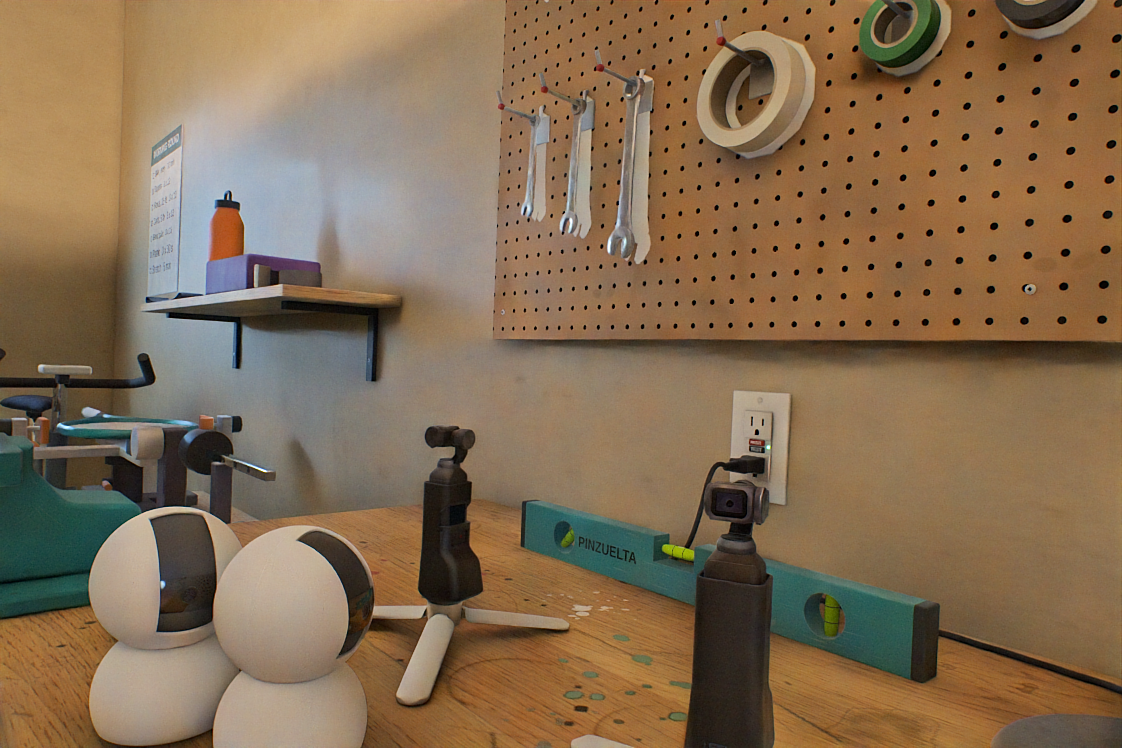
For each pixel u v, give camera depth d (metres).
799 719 0.458
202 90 2.390
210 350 2.273
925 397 0.674
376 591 0.674
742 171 0.799
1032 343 0.611
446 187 1.286
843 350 0.734
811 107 0.739
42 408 2.678
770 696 0.338
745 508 0.317
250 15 2.060
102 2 3.253
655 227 0.890
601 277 0.958
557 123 1.030
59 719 0.421
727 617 0.321
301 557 0.367
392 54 1.441
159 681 0.396
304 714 0.363
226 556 0.416
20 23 3.072
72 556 0.635
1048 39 0.585
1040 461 0.605
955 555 0.652
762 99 0.781
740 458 0.786
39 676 0.474
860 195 0.699
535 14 1.071
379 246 1.466
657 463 0.913
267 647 0.354
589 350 1.008
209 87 2.334
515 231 1.097
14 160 3.077
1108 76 0.555
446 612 0.544
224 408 2.162
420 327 1.342
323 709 0.369
